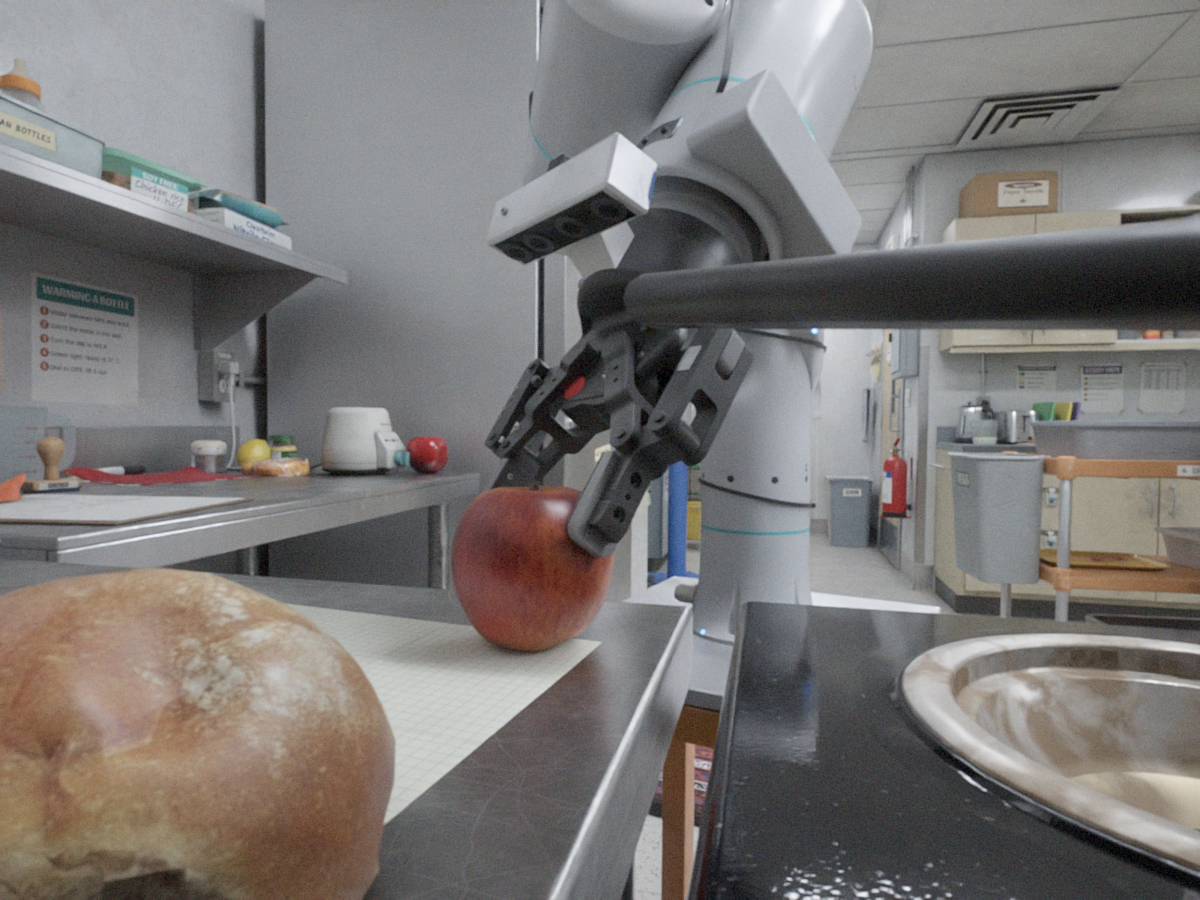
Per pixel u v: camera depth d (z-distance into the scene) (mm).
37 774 96
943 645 291
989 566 2295
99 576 129
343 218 1569
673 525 4517
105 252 1281
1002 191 3900
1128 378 4058
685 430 269
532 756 197
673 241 325
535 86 453
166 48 1402
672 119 359
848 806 172
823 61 378
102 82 1270
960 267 112
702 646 756
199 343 1486
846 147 4168
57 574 427
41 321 1170
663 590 1013
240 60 1595
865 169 4534
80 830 94
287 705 118
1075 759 269
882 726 219
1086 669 293
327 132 1572
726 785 183
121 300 1313
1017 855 153
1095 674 289
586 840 160
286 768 112
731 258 337
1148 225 95
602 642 301
